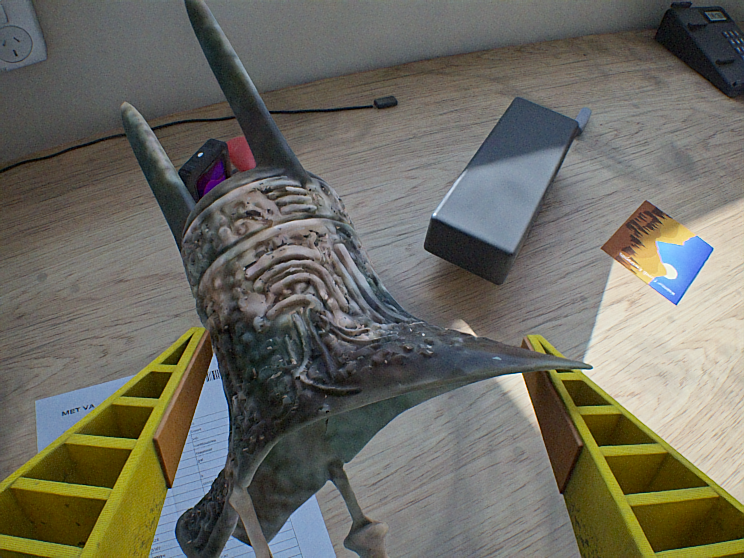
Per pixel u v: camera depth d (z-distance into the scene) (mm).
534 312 503
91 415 103
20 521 86
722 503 84
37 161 591
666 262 555
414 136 657
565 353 476
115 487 86
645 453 97
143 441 97
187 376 120
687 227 594
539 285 524
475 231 454
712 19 869
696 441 426
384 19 715
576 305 511
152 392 121
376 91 714
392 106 694
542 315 501
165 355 125
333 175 602
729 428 434
